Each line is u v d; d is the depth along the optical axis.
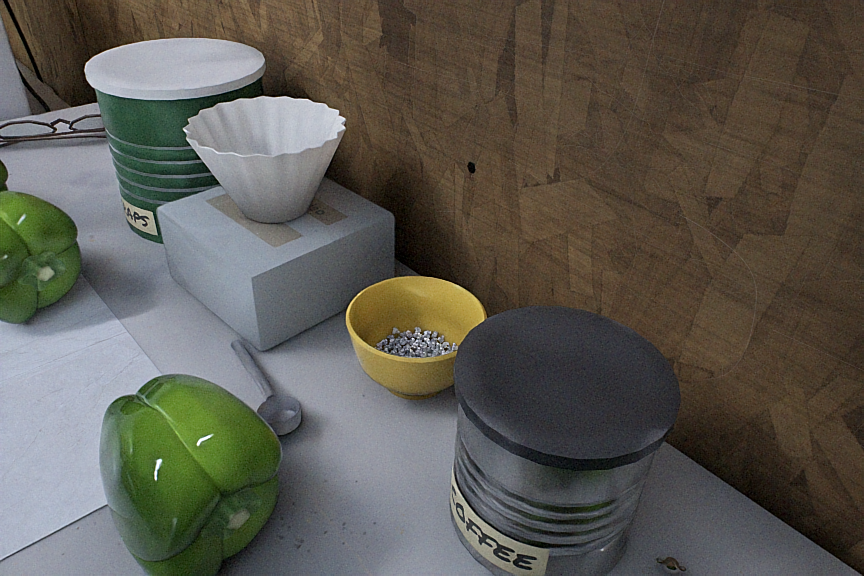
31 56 1.038
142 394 0.335
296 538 0.342
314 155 0.428
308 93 0.584
